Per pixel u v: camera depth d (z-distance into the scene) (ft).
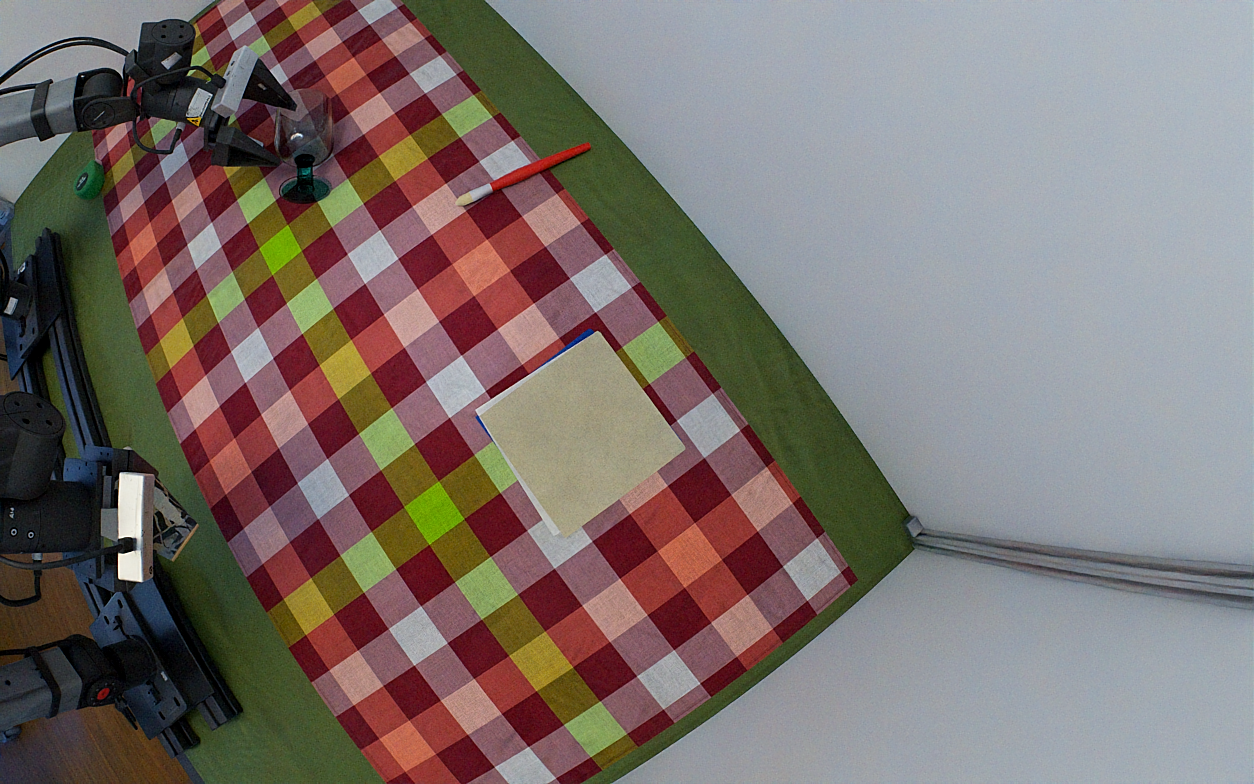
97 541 1.044
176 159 2.144
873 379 1.636
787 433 1.994
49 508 0.910
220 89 1.510
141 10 1.959
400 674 1.858
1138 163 0.507
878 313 1.397
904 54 0.777
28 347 1.829
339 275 2.056
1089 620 0.929
